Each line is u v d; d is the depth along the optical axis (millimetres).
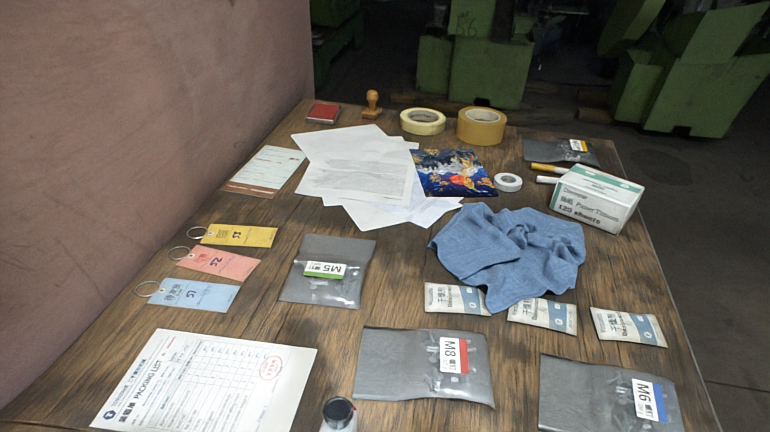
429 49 3273
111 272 613
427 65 3350
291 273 656
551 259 714
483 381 543
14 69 470
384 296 663
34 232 494
